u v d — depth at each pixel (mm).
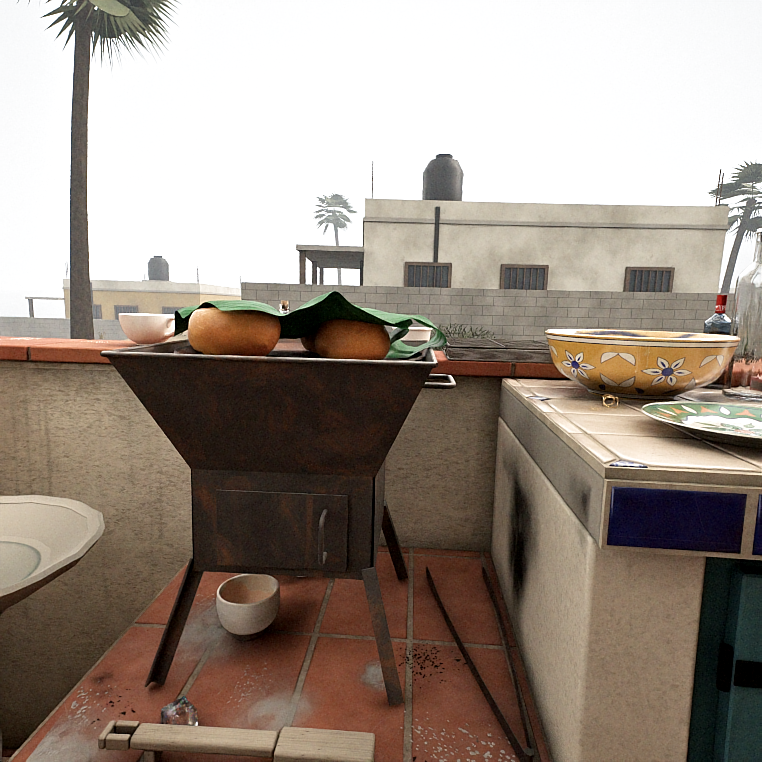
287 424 617
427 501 1059
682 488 442
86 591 1139
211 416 619
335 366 571
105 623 1147
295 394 594
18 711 1191
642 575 482
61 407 1082
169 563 1117
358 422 608
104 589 1135
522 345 1025
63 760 572
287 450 638
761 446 512
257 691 669
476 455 1038
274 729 610
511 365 993
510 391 898
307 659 733
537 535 678
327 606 855
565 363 793
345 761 536
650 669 495
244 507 663
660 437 551
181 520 1101
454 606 865
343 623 811
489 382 1015
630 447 507
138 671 703
